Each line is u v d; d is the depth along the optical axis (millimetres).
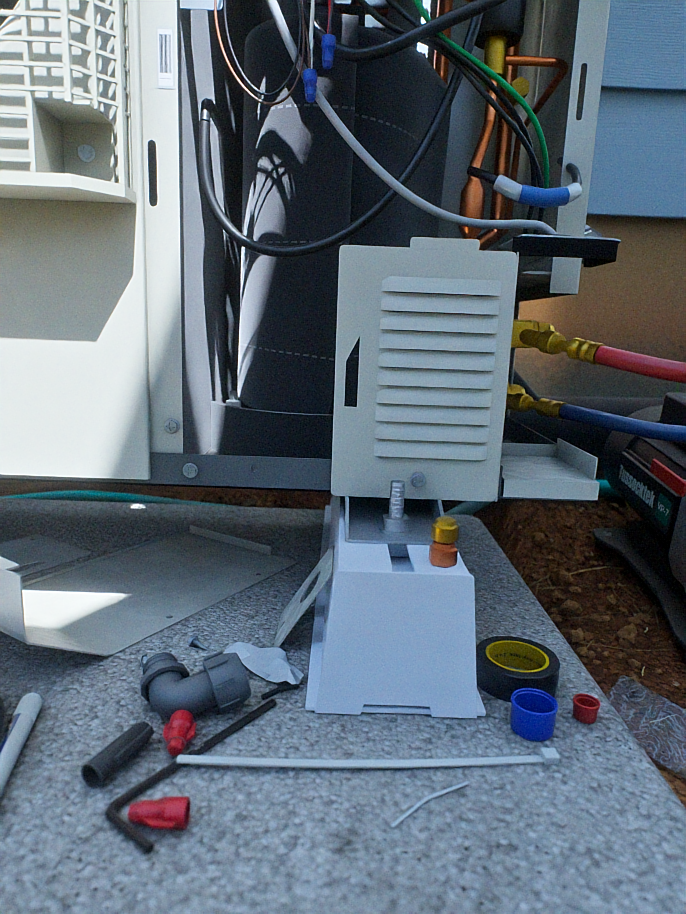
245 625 493
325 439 509
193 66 465
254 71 498
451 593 368
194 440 514
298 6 409
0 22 590
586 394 1043
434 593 368
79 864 272
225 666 373
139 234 419
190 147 465
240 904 256
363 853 283
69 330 432
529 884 271
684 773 436
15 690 396
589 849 291
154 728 364
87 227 418
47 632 447
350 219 511
